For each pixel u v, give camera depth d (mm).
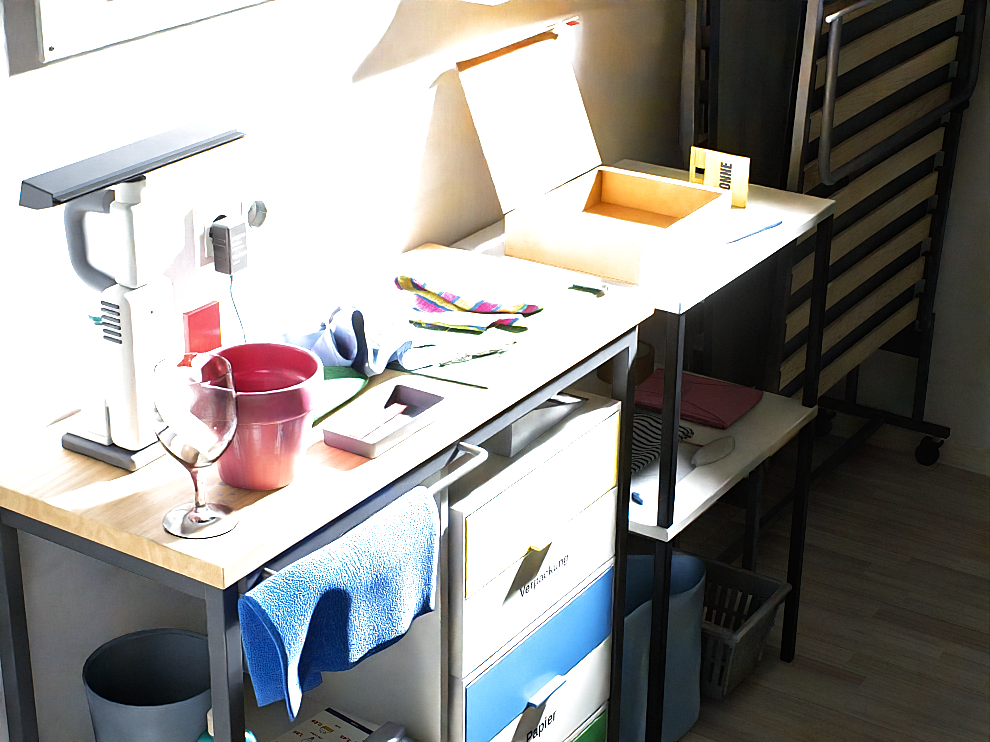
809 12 2983
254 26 2310
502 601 2427
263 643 1938
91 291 2174
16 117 2013
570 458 2495
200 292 2341
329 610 1944
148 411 2049
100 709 2162
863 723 3167
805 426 3149
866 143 3385
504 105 2761
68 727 2321
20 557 2177
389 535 2015
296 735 2424
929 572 3637
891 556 3693
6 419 2106
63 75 2057
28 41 2002
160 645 2292
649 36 3188
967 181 3831
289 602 1894
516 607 2464
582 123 2922
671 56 3274
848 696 3241
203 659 2283
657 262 2675
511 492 2378
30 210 2062
